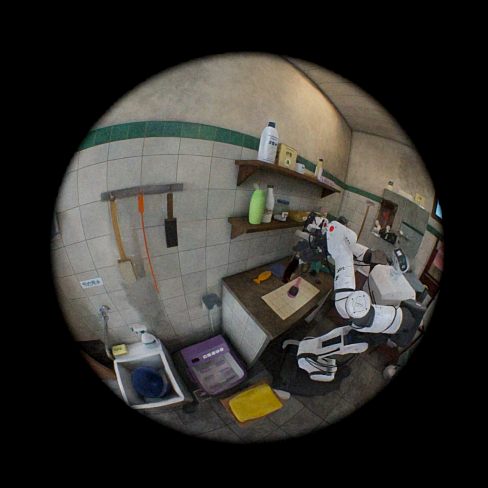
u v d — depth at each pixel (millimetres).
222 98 412
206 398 679
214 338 970
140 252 538
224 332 1190
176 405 497
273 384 778
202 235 706
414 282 310
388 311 252
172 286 725
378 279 430
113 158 294
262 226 700
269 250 1098
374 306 290
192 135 440
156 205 502
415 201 710
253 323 735
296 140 775
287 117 641
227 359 994
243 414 411
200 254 750
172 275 697
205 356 833
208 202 643
